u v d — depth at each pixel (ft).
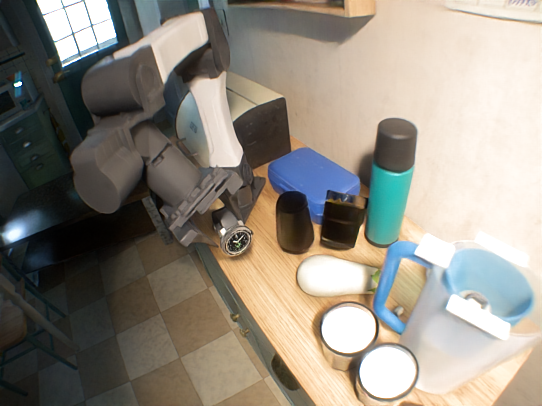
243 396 3.903
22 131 6.807
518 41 0.977
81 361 4.419
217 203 2.579
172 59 1.168
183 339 4.694
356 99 2.219
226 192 1.192
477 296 0.913
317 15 2.081
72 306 5.341
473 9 1.063
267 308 1.810
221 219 1.439
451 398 1.200
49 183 6.274
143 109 0.990
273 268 2.023
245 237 1.478
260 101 2.586
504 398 1.853
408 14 1.416
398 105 1.877
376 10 1.596
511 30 0.980
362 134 2.356
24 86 6.586
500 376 1.206
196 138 2.904
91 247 5.785
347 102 2.329
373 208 1.835
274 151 2.866
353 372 1.439
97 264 6.136
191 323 4.907
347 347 1.239
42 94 7.795
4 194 7.281
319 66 2.403
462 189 1.688
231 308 4.208
